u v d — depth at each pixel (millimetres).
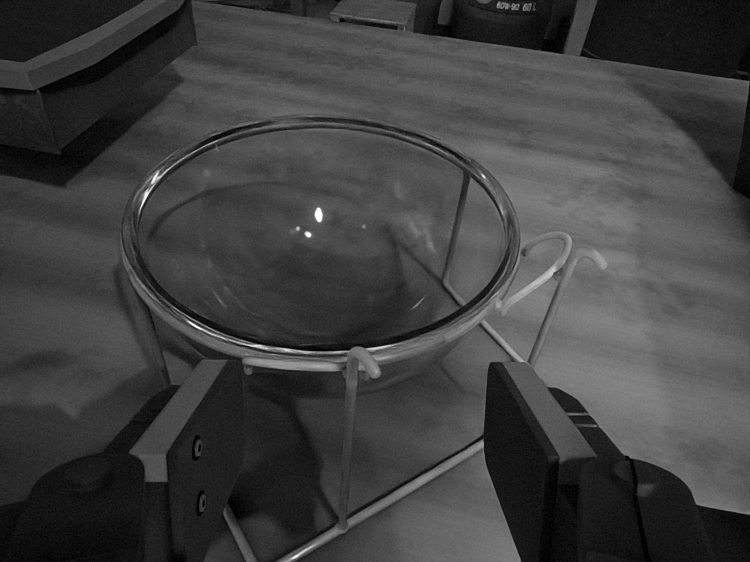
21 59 285
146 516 66
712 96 517
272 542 203
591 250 166
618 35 1869
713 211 378
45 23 325
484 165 403
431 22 2233
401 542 206
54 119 292
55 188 352
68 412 237
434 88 493
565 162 414
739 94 524
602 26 1907
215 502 92
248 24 578
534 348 202
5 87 272
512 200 373
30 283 291
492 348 277
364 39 568
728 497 227
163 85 465
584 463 74
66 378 249
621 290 314
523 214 362
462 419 246
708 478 233
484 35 2122
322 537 202
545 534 76
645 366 275
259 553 200
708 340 290
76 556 54
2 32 306
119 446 83
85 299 285
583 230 353
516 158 413
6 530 65
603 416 252
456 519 214
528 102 484
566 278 178
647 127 463
